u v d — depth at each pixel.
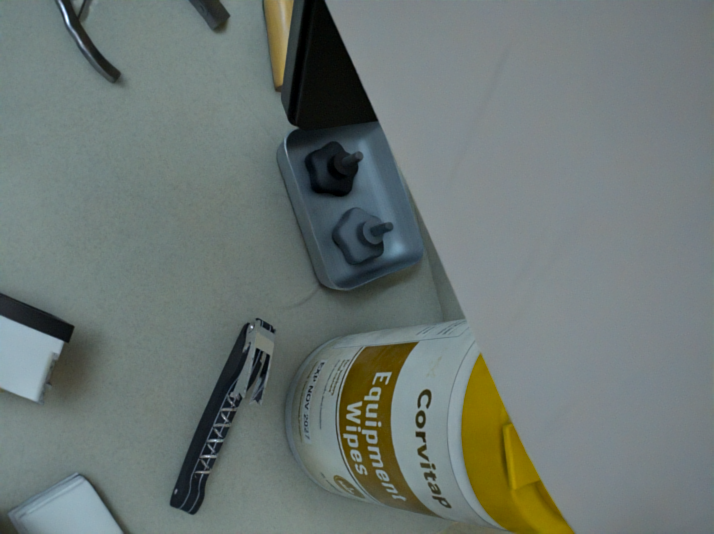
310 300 0.440
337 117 0.132
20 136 0.358
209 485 0.384
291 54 0.120
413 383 0.318
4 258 0.344
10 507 0.321
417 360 0.327
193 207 0.409
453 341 0.317
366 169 0.475
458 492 0.288
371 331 0.419
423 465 0.303
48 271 0.357
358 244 0.446
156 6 0.415
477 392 0.277
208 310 0.403
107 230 0.378
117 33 0.399
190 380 0.390
